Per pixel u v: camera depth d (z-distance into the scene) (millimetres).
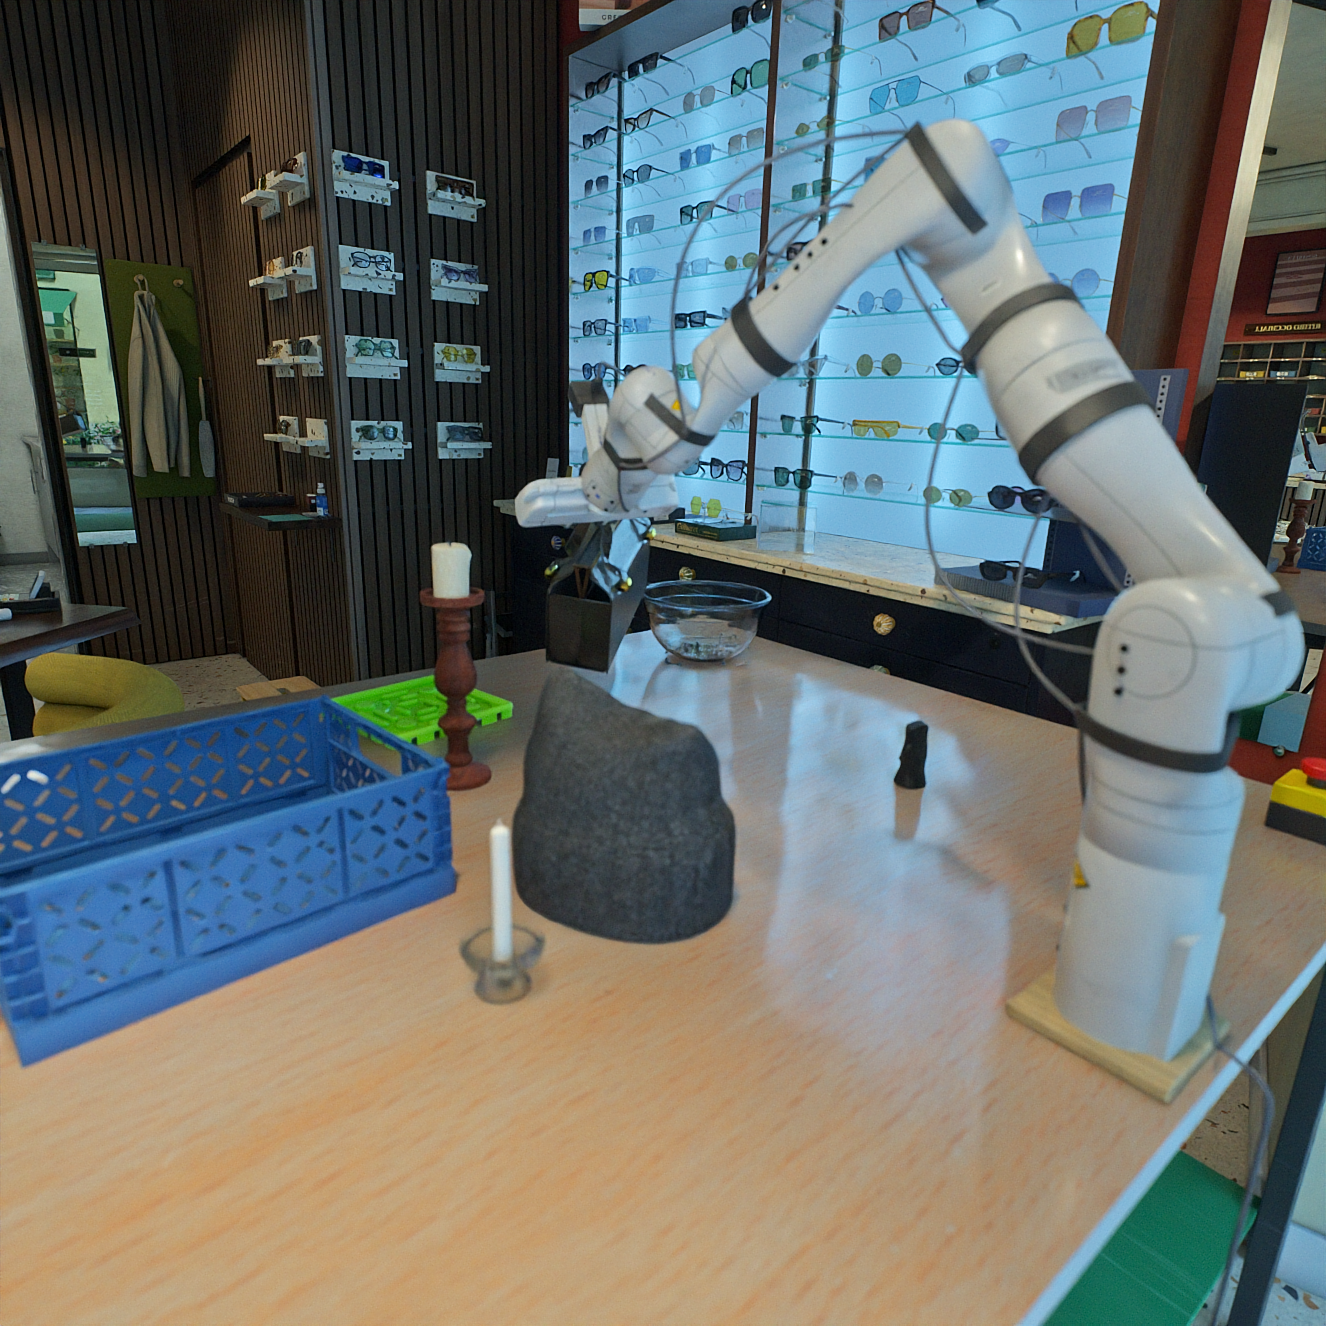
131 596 4016
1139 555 629
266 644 3878
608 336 2684
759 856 892
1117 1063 605
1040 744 1227
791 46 2022
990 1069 610
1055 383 620
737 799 1022
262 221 3041
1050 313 644
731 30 2356
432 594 1005
